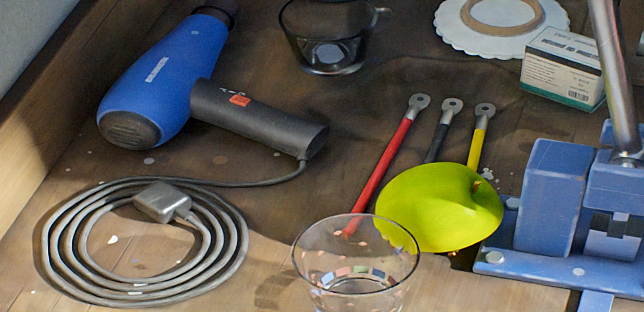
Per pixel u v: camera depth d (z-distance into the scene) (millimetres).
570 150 957
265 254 1072
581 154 953
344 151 1157
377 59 1248
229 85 1228
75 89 1155
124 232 1095
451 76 1225
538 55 1155
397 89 1215
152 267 1066
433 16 1293
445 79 1222
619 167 904
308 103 1205
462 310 1022
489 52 1239
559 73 1158
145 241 1087
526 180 955
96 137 1182
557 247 1029
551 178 944
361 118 1188
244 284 1049
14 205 1099
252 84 1228
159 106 1120
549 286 1037
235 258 1070
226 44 1272
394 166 1141
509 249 1052
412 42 1265
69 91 1144
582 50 1142
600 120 1175
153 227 1098
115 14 1197
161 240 1087
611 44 816
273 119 1136
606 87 857
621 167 904
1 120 1042
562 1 1303
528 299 1028
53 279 1053
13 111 1051
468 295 1033
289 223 1096
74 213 1107
